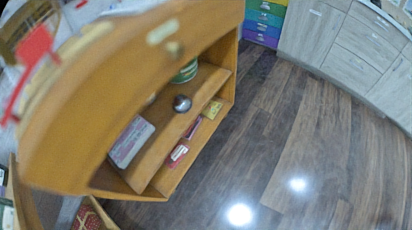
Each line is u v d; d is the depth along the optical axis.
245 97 1.114
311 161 0.869
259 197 0.770
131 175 0.440
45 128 0.089
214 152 0.903
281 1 0.942
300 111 1.060
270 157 0.888
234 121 1.011
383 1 0.528
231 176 0.832
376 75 0.811
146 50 0.207
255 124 1.001
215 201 0.759
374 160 0.839
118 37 0.164
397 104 0.793
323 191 0.766
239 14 0.404
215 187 0.799
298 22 0.943
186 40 0.281
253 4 1.092
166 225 0.673
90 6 0.256
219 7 0.304
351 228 0.610
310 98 1.129
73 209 0.449
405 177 0.708
